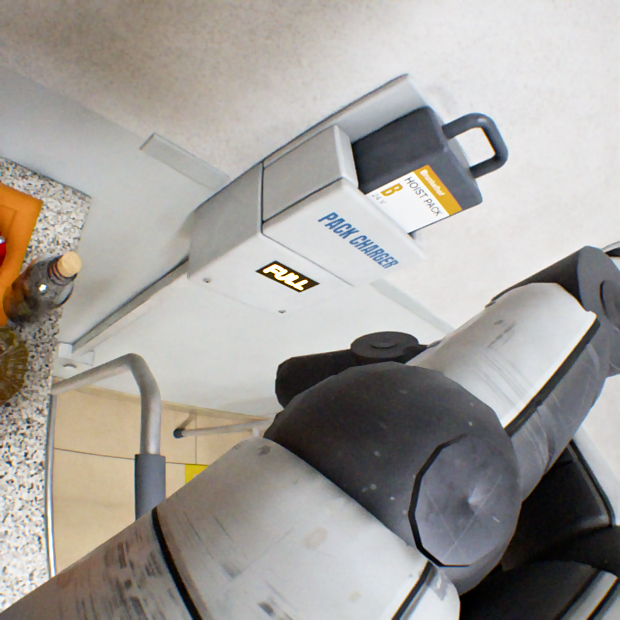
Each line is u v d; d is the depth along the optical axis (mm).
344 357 112
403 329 744
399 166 266
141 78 243
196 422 1402
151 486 356
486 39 221
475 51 233
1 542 192
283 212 292
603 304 53
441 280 571
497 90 265
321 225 296
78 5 173
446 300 636
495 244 483
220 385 1054
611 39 194
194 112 282
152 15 196
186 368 901
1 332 239
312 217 287
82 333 681
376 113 280
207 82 257
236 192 347
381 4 203
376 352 110
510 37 216
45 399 265
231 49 232
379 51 239
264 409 1390
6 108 232
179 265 494
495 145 264
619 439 1125
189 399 1208
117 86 245
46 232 303
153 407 396
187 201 383
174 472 1253
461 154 293
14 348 246
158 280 525
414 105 272
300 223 293
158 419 396
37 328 277
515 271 552
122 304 583
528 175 359
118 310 593
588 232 453
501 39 219
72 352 718
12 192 278
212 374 954
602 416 1200
